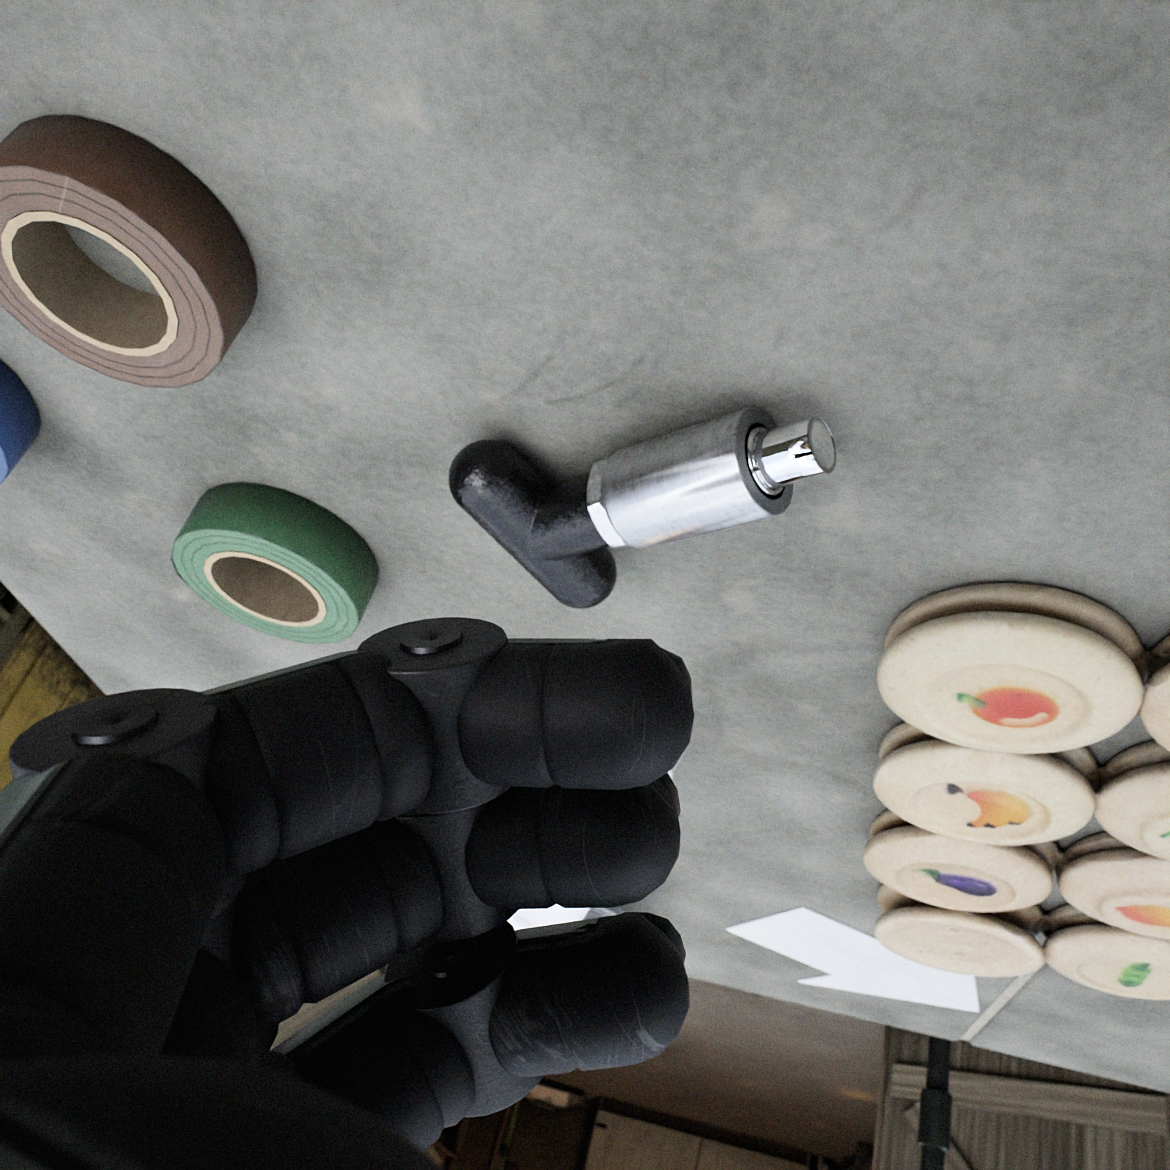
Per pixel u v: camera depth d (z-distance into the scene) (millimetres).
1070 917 413
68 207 217
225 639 417
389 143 207
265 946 92
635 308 226
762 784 401
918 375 221
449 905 104
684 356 233
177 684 469
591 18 177
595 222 210
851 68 173
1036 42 162
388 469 296
